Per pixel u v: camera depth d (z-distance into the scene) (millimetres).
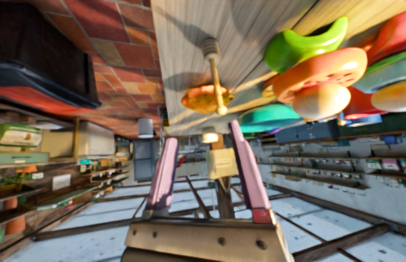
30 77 489
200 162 5314
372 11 120
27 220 1663
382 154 1714
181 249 84
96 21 626
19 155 1144
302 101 128
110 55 837
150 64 951
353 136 1611
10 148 1563
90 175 2757
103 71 981
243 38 137
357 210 2006
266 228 72
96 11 584
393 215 1672
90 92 768
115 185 3882
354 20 127
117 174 4136
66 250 1516
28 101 601
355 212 1997
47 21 604
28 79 484
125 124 2565
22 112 1241
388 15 125
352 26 134
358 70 107
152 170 4587
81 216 2379
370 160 1716
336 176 2108
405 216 1584
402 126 1277
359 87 164
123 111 1849
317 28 133
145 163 4577
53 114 1734
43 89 531
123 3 564
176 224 96
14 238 1520
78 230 1832
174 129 607
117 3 561
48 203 1794
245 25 123
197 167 5243
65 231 1794
